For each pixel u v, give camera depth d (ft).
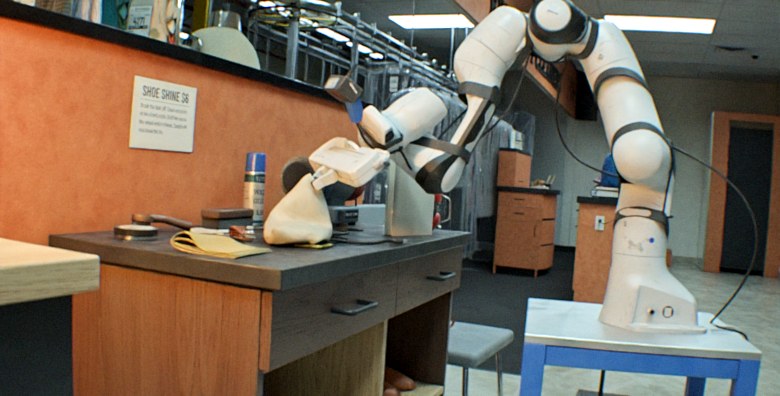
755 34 21.566
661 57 27.753
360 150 4.236
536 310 4.634
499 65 4.513
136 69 4.164
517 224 23.609
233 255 3.250
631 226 4.179
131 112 4.164
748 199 27.495
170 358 3.282
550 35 4.231
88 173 3.860
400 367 6.194
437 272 5.359
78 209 3.806
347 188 5.823
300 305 3.300
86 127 3.810
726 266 27.905
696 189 31.644
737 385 3.581
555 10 4.180
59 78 3.570
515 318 16.004
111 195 4.060
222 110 5.087
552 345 3.856
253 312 3.084
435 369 6.065
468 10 14.053
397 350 6.203
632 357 3.732
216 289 3.162
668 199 4.264
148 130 4.317
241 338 3.112
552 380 10.859
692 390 4.732
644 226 4.139
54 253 1.784
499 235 23.861
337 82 4.153
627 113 4.133
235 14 7.377
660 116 32.265
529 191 23.366
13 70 3.254
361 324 4.022
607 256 18.130
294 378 4.817
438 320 6.049
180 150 4.648
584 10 21.754
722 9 19.269
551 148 34.428
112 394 3.452
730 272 28.543
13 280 1.531
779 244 26.953
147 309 3.334
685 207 31.868
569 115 33.484
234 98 5.219
